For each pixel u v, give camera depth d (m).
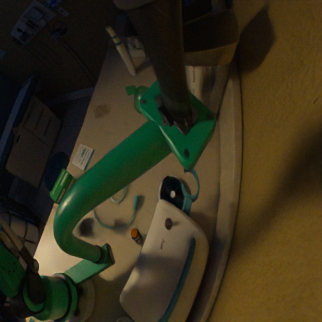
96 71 1.228
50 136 2.195
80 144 0.531
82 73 1.411
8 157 1.978
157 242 0.181
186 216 0.132
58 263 0.518
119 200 0.359
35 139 2.117
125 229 0.330
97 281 0.372
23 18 0.783
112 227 0.365
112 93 0.414
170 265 0.151
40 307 0.276
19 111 1.813
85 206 0.113
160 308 0.149
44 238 0.618
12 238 0.277
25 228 1.499
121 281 0.311
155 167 0.268
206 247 0.080
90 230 0.429
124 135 0.363
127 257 0.311
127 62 0.280
